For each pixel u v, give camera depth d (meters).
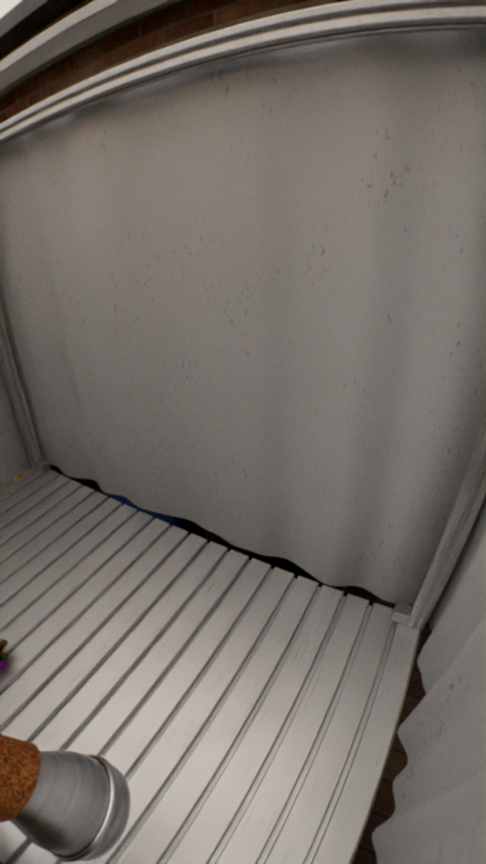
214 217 0.505
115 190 0.562
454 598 0.458
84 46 1.178
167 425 0.768
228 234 0.508
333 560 0.672
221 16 0.917
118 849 0.338
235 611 0.665
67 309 0.749
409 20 0.255
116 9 0.276
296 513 0.699
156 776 0.419
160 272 0.608
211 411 0.681
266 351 0.569
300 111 0.391
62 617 0.648
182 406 0.722
